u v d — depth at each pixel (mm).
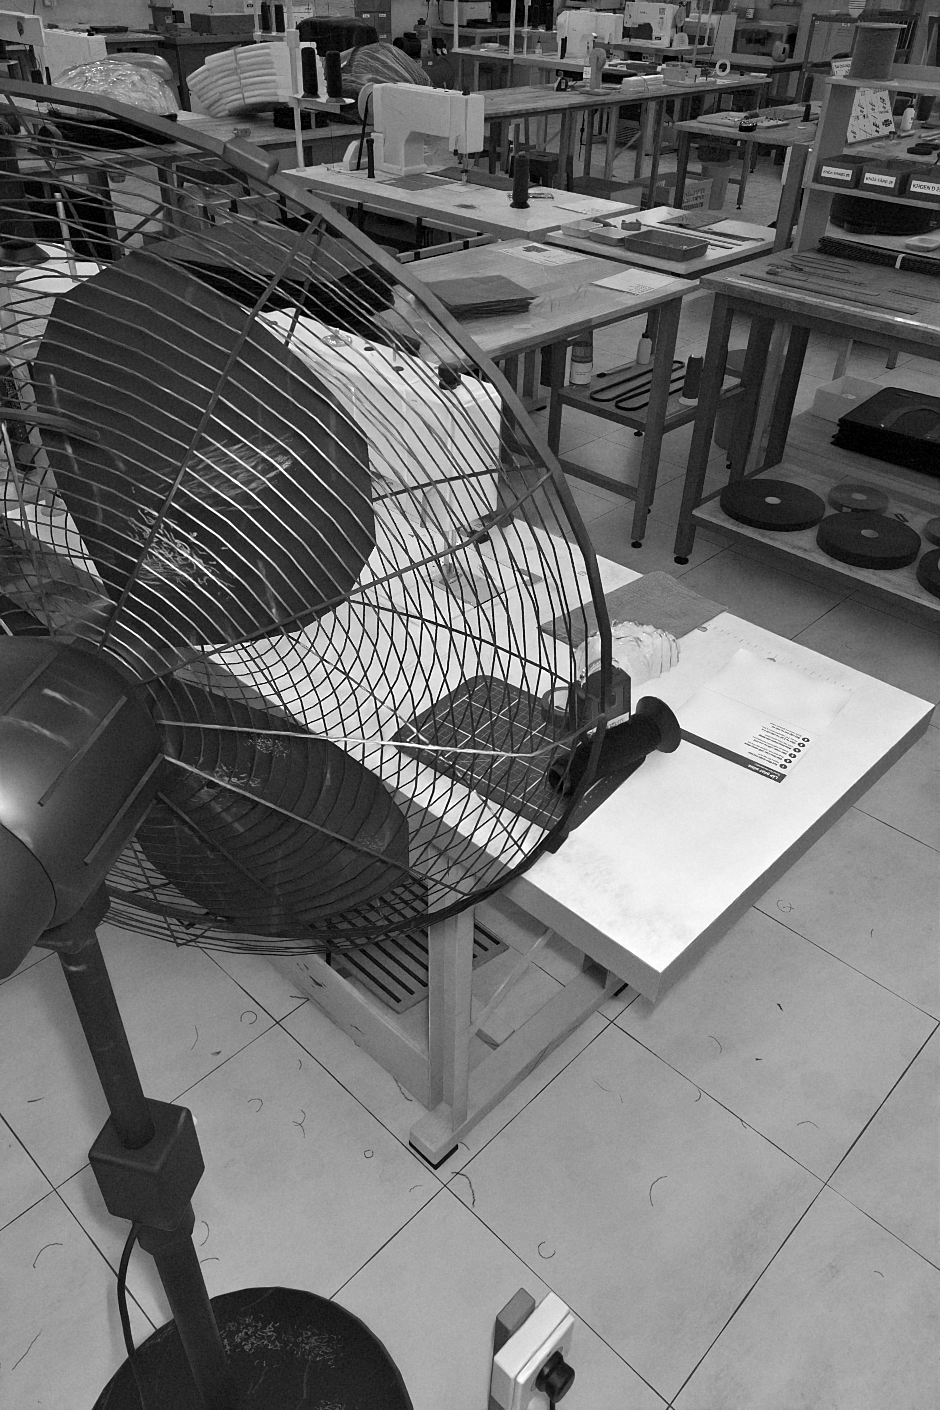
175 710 652
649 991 902
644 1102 1623
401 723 1149
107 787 522
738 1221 1477
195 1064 1656
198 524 547
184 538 556
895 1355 1344
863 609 2844
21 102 4869
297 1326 1322
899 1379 1322
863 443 3169
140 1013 1731
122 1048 700
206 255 519
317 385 471
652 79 5837
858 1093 1646
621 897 949
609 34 7032
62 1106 1593
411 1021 1731
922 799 2216
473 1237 1449
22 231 1236
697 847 1004
